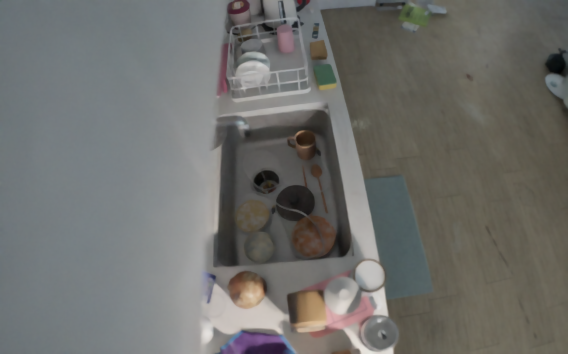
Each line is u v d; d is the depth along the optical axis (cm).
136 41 14.5
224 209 96.6
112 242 11.4
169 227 17.1
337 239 97.8
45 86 8.2
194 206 21.6
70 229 9.0
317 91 104.1
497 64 216.6
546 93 196.7
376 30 250.2
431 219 163.3
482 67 216.2
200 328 19.3
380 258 156.8
